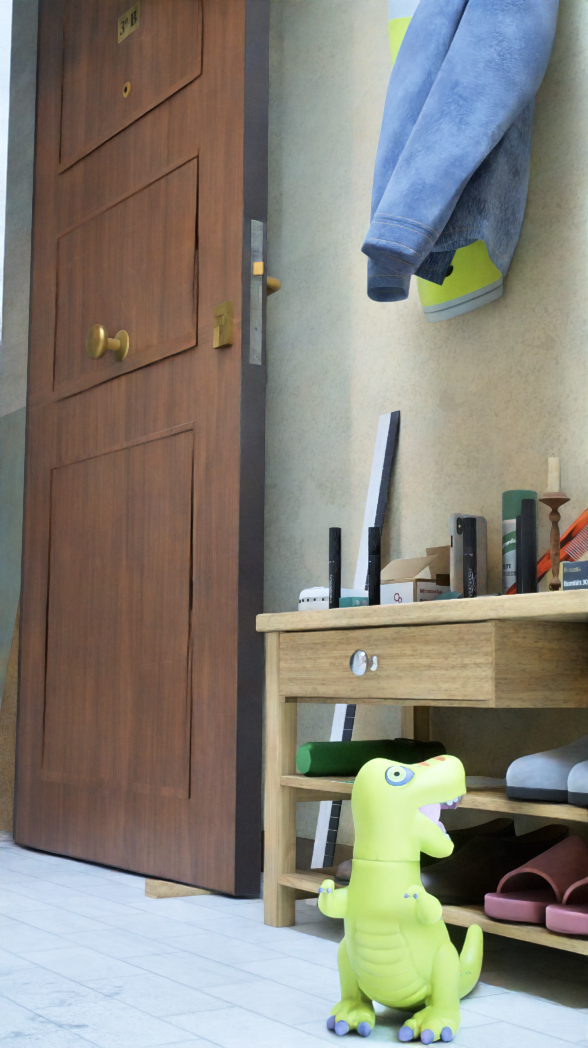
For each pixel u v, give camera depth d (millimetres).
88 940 1849
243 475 2278
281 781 1976
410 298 2301
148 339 2572
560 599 1502
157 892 2215
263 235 2345
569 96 2009
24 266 3810
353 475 2405
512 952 1790
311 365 2543
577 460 1944
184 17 2546
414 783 1345
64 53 2983
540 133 2057
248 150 2342
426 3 1961
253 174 2344
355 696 1831
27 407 3168
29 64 3885
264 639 2616
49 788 2783
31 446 2977
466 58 1829
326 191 2541
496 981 1611
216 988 1560
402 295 1916
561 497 1735
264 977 1622
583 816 1473
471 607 1626
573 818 1485
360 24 2484
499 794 1661
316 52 2603
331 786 1870
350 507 2406
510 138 1857
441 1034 1325
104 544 2660
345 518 2417
